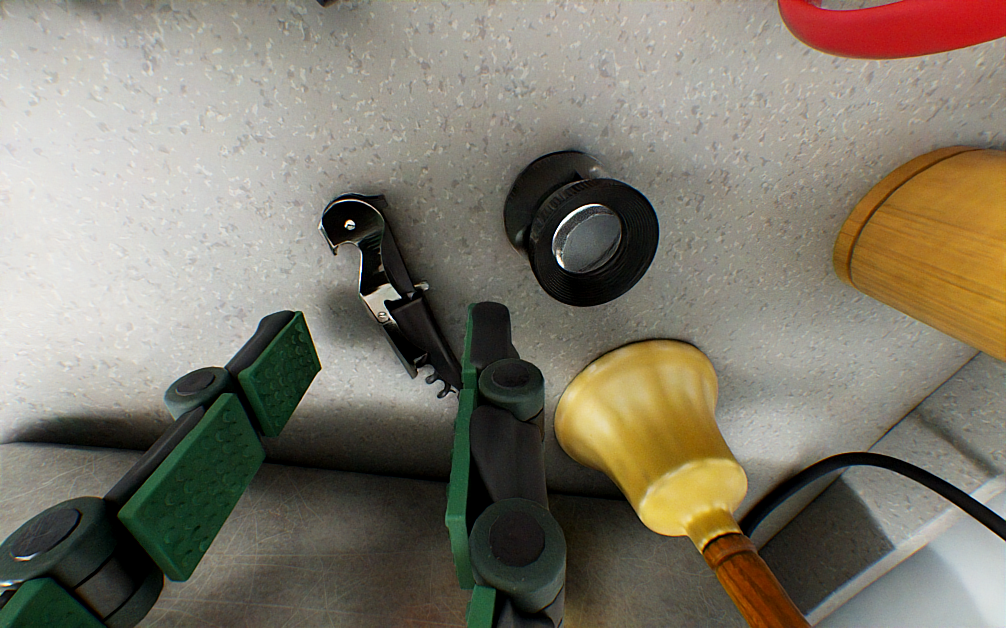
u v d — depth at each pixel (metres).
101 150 0.127
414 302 0.151
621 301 0.180
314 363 0.150
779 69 0.142
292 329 0.138
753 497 0.272
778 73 0.142
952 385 0.233
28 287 0.144
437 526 0.185
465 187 0.147
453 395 0.194
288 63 0.122
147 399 0.173
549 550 0.068
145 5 0.112
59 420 0.172
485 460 0.085
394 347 0.160
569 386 0.199
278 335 0.132
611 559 0.200
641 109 0.142
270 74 0.123
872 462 0.223
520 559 0.066
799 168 0.161
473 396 0.101
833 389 0.228
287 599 0.144
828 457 0.245
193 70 0.120
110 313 0.152
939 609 0.244
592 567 0.193
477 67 0.129
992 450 0.216
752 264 0.180
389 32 0.122
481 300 0.171
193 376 0.115
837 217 0.174
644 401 0.181
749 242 0.174
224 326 0.161
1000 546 0.229
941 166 0.157
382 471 0.213
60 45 0.114
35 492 0.148
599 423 0.190
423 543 0.177
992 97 0.157
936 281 0.148
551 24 0.126
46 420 0.171
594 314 0.182
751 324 0.197
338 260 0.154
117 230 0.139
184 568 0.094
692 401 0.181
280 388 0.130
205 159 0.131
